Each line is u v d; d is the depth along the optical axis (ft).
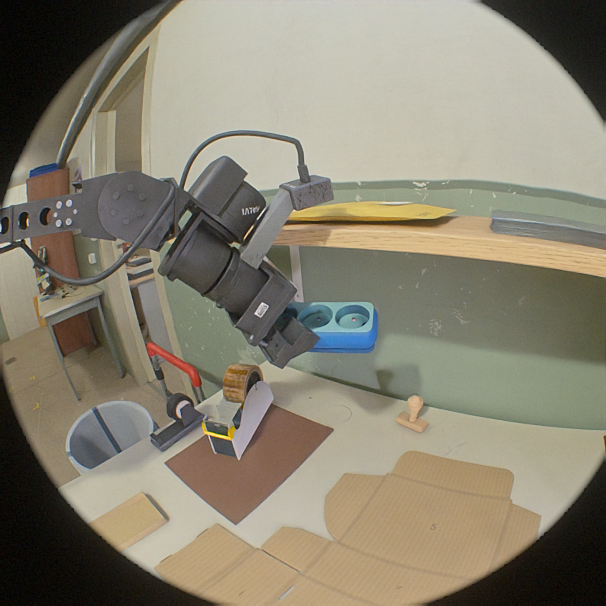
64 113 4.368
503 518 0.873
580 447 1.068
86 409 5.007
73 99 3.958
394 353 1.983
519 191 1.244
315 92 1.691
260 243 0.951
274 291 0.940
